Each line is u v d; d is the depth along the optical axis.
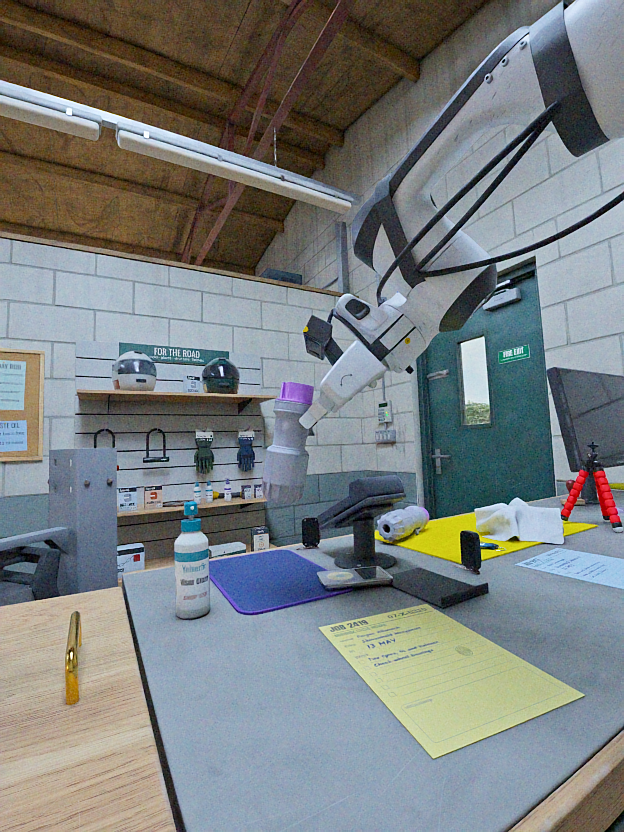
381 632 0.425
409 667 0.354
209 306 2.794
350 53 2.753
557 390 1.063
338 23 1.853
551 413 1.989
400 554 0.726
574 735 0.259
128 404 2.458
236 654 0.391
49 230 4.443
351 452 3.293
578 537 0.782
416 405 2.891
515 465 2.283
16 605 0.528
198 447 2.551
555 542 0.740
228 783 0.234
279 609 0.498
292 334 3.110
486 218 2.325
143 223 4.568
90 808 0.216
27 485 2.175
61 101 1.859
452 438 2.693
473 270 0.411
